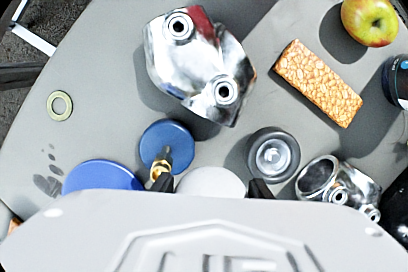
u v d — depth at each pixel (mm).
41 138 300
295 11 285
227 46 234
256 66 298
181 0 275
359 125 324
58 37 946
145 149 285
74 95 291
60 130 299
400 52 304
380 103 319
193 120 308
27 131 296
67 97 289
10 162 303
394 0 470
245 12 283
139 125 305
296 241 54
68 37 275
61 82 286
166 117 305
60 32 939
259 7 282
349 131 325
